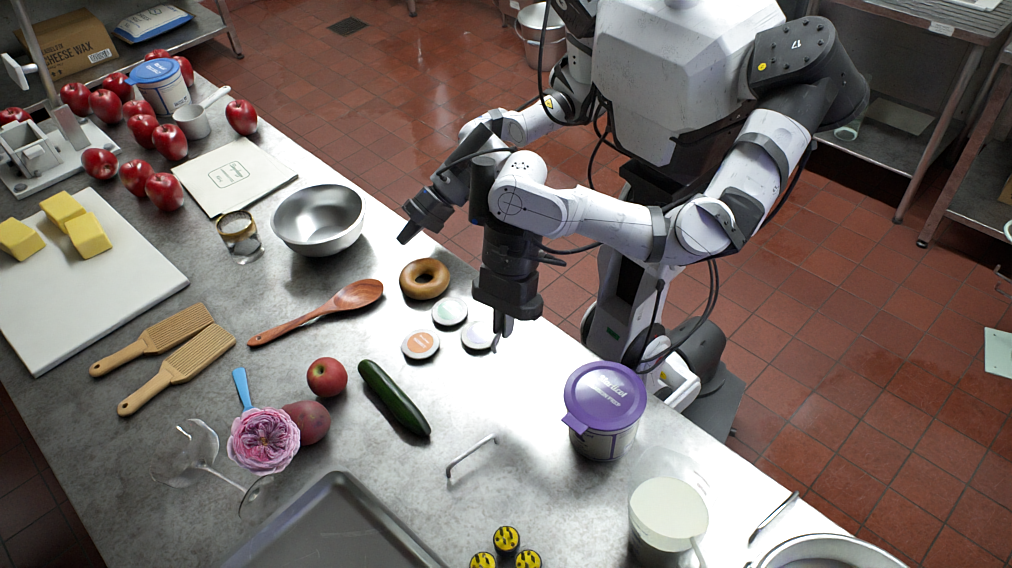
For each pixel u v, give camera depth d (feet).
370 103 11.404
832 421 6.855
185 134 5.827
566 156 10.114
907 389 7.065
